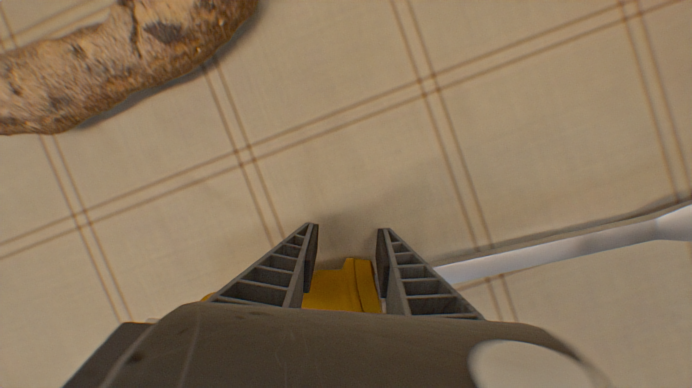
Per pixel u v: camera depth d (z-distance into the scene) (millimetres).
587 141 150
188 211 164
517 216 155
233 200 162
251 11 140
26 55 131
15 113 136
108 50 130
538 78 148
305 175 159
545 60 147
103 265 170
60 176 167
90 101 139
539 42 147
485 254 143
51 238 170
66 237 170
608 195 151
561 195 153
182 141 161
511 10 146
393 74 152
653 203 150
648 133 148
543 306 158
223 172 161
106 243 169
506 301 159
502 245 157
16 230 171
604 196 152
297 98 156
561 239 139
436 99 152
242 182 161
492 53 148
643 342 157
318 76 154
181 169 162
